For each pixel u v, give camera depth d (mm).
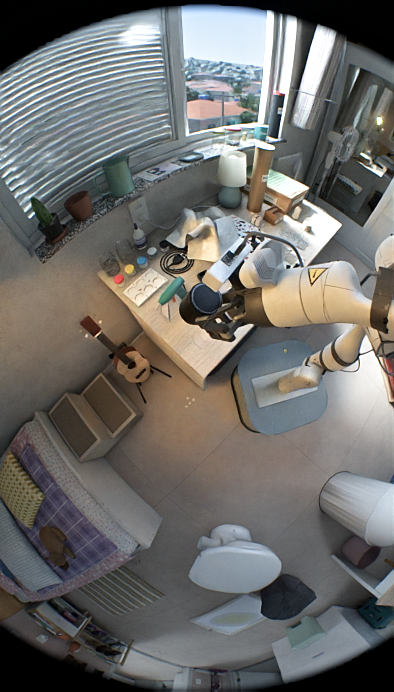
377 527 494
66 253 584
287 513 1062
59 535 586
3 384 644
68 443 952
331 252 1726
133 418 1157
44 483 693
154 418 1289
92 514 700
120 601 747
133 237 727
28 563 420
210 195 910
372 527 520
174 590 844
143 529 823
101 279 765
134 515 888
